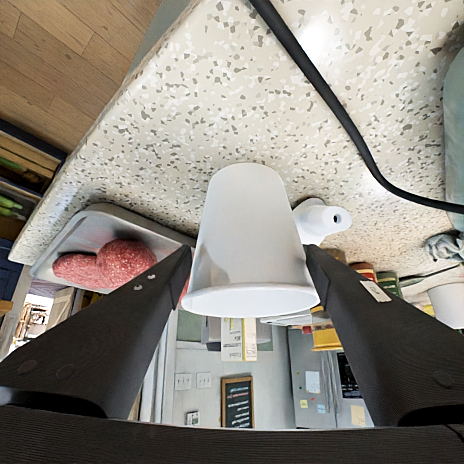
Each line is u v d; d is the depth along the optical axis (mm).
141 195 208
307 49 107
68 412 55
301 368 2572
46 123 1133
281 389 2654
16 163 1138
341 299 90
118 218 200
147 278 107
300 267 138
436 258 304
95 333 72
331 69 116
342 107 130
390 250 323
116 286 245
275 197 162
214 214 159
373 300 85
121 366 64
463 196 159
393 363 59
